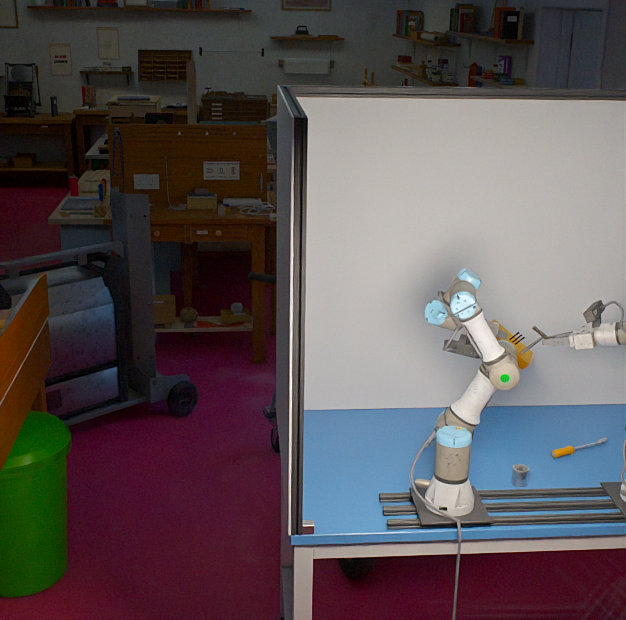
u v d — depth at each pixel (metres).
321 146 2.758
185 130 5.372
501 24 6.393
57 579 3.413
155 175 5.431
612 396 3.117
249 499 4.011
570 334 2.542
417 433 2.887
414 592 3.406
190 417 4.777
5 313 3.547
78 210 5.820
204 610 3.283
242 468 4.273
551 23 6.075
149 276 4.576
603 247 2.941
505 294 2.964
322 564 3.562
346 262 2.882
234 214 5.254
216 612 3.273
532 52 6.289
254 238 5.240
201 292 6.784
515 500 2.511
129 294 4.600
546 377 3.073
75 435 4.558
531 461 2.726
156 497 4.012
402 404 3.059
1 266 4.134
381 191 2.819
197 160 5.435
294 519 2.311
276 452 4.405
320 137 2.749
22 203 9.507
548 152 2.825
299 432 2.235
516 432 2.907
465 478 2.379
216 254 7.059
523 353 2.649
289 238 2.119
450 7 8.567
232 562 3.563
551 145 2.818
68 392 4.377
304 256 2.092
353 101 2.724
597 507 2.470
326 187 2.800
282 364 2.538
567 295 2.983
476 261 2.919
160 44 10.366
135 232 4.497
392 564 3.571
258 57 10.515
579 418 3.014
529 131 2.798
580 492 2.527
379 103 2.732
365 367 3.004
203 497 4.020
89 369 4.429
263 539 3.718
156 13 10.256
